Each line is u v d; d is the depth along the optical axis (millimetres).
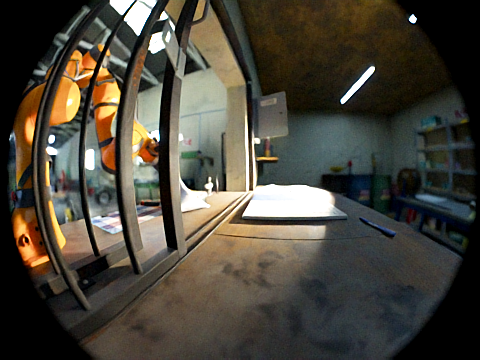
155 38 2433
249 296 149
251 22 947
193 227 374
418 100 1390
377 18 442
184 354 64
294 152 3318
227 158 994
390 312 66
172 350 66
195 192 823
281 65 1653
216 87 3631
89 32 1221
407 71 912
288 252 246
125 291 106
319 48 1206
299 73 1798
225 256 242
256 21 932
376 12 375
